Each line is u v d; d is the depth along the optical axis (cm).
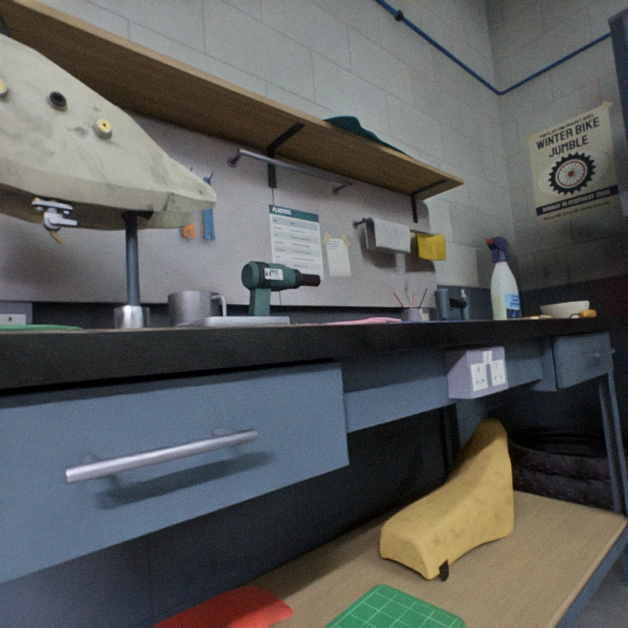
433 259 170.9
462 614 87.5
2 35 56.9
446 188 175.4
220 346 36.9
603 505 156.1
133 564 92.1
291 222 131.0
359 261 150.5
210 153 114.5
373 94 174.7
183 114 107.1
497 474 125.4
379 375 60.0
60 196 58.6
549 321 90.1
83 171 59.3
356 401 56.2
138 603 91.8
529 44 247.2
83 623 84.6
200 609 90.5
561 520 127.3
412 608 90.3
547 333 88.5
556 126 235.4
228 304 113.1
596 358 115.3
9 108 53.3
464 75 235.7
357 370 57.1
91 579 86.4
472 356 69.7
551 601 89.5
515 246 253.9
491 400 210.6
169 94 98.5
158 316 103.0
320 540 127.9
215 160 115.3
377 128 173.6
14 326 29.0
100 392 31.6
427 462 168.8
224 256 113.7
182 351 34.5
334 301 139.7
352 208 151.5
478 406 201.2
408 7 202.9
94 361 30.0
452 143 216.0
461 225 211.4
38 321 85.8
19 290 81.5
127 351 31.6
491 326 71.7
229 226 115.9
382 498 148.6
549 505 139.0
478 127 239.5
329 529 130.8
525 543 115.1
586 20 223.7
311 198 138.3
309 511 126.5
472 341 66.7
